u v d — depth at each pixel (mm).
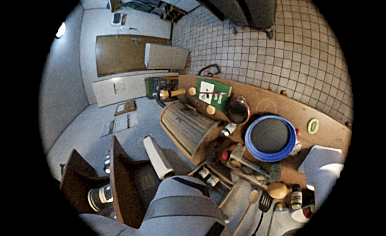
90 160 223
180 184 74
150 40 1480
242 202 203
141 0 540
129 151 419
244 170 278
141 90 1468
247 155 285
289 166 141
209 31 1014
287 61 452
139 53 1461
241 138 298
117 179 142
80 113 621
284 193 105
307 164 77
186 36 1417
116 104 1115
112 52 995
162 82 1246
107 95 975
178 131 385
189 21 1206
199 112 458
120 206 71
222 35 899
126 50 1207
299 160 114
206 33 1067
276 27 374
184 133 358
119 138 493
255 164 254
